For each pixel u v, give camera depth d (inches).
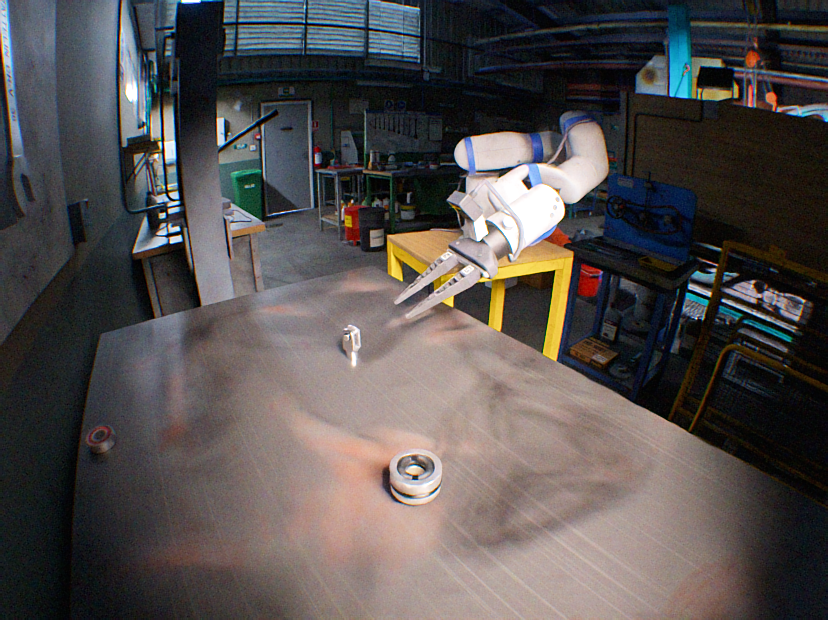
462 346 25.86
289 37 222.34
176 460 15.14
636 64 194.68
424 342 26.36
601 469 15.23
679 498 12.78
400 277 50.23
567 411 19.30
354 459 16.50
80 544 9.51
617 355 73.59
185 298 69.46
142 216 92.87
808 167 39.39
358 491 14.77
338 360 24.18
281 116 237.29
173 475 14.25
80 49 22.77
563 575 10.60
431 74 301.62
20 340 11.46
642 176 69.71
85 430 15.63
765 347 43.86
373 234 165.94
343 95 256.54
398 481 13.27
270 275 143.63
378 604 9.98
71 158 22.91
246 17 198.65
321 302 32.35
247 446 16.72
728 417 58.31
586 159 29.43
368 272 39.10
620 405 19.36
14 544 6.36
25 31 10.31
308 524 12.99
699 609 7.91
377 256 163.80
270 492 14.30
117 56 43.69
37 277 13.59
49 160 16.11
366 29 247.89
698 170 58.58
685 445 15.70
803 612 6.22
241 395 20.38
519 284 135.06
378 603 10.01
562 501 13.85
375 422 18.92
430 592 10.45
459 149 38.61
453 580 10.88
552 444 17.10
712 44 149.18
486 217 43.22
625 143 70.26
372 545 12.29
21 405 10.16
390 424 18.80
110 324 32.29
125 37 53.60
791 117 39.21
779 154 43.41
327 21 233.61
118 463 14.12
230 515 12.85
